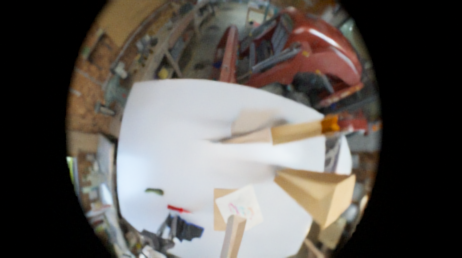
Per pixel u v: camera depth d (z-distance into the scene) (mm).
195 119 445
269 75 765
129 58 646
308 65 455
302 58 436
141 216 319
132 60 709
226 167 405
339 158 406
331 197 68
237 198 372
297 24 333
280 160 407
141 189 364
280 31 589
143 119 447
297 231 298
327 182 98
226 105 458
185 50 1668
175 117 447
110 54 343
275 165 403
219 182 392
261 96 469
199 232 322
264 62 682
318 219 74
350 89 291
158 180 384
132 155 402
